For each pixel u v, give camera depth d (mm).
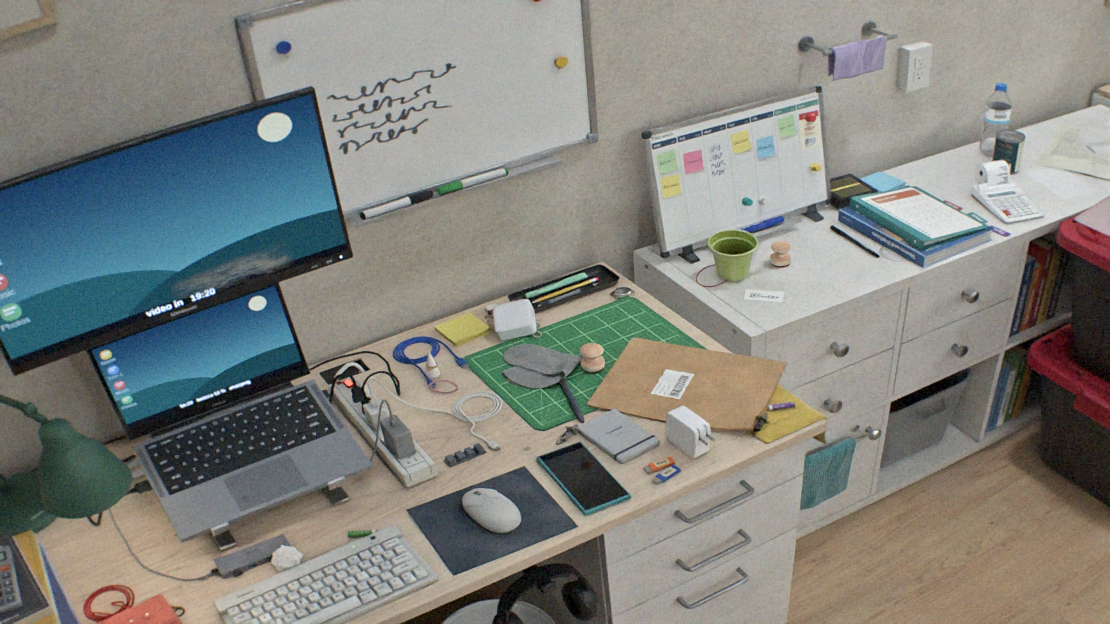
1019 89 2765
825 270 2221
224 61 1645
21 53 1453
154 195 1466
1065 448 2623
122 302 1532
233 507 1640
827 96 2405
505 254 2183
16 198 1351
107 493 1386
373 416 1806
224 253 1582
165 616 1464
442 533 1674
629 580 1863
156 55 1577
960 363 2493
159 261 1529
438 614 2433
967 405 2749
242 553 1634
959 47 2545
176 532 1600
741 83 2250
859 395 2353
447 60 1848
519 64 1930
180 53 1596
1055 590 2394
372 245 2002
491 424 1884
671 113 2198
